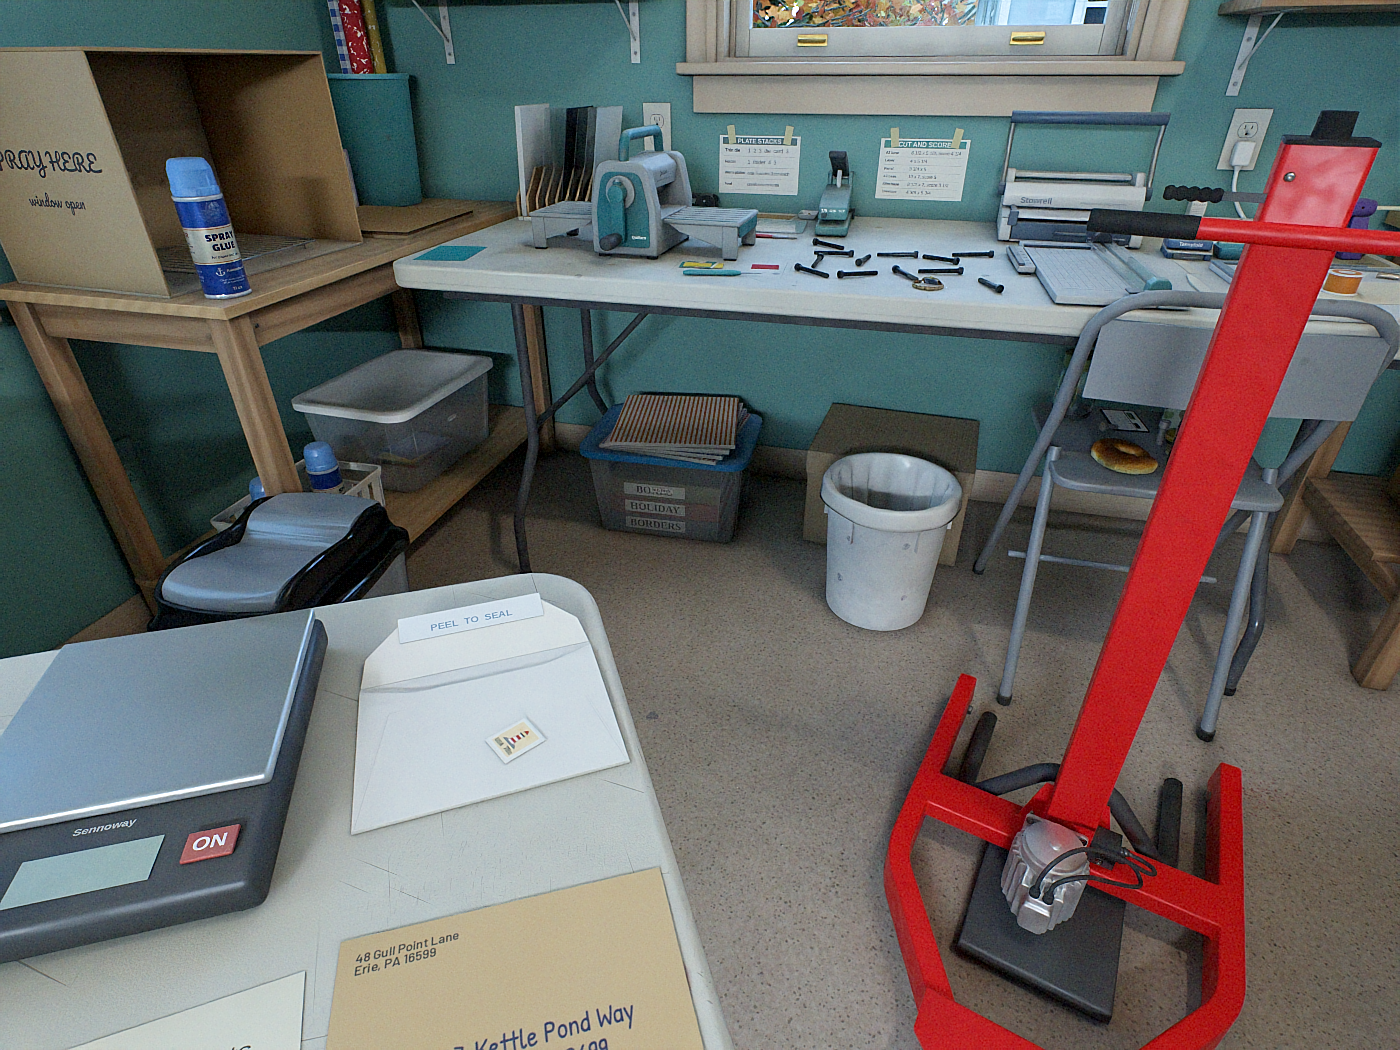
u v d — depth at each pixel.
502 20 1.868
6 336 1.329
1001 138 1.719
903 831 1.127
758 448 2.264
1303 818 1.247
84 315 1.279
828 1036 0.968
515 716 0.457
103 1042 0.307
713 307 1.302
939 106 1.707
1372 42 1.480
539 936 0.343
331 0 1.803
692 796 1.286
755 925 1.093
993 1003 1.002
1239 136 1.602
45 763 0.387
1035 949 1.026
